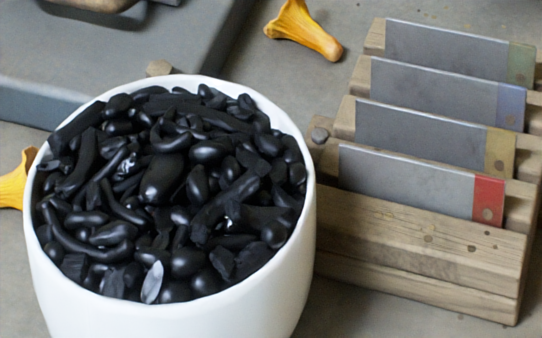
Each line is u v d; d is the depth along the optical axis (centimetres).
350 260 56.7
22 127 65.4
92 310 48.4
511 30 69.7
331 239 56.4
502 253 54.7
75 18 67.5
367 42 65.0
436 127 58.3
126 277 48.5
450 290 55.5
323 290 57.2
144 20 67.2
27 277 58.3
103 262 49.4
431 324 55.7
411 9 71.3
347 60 68.4
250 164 52.0
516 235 55.4
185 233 49.8
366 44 65.0
